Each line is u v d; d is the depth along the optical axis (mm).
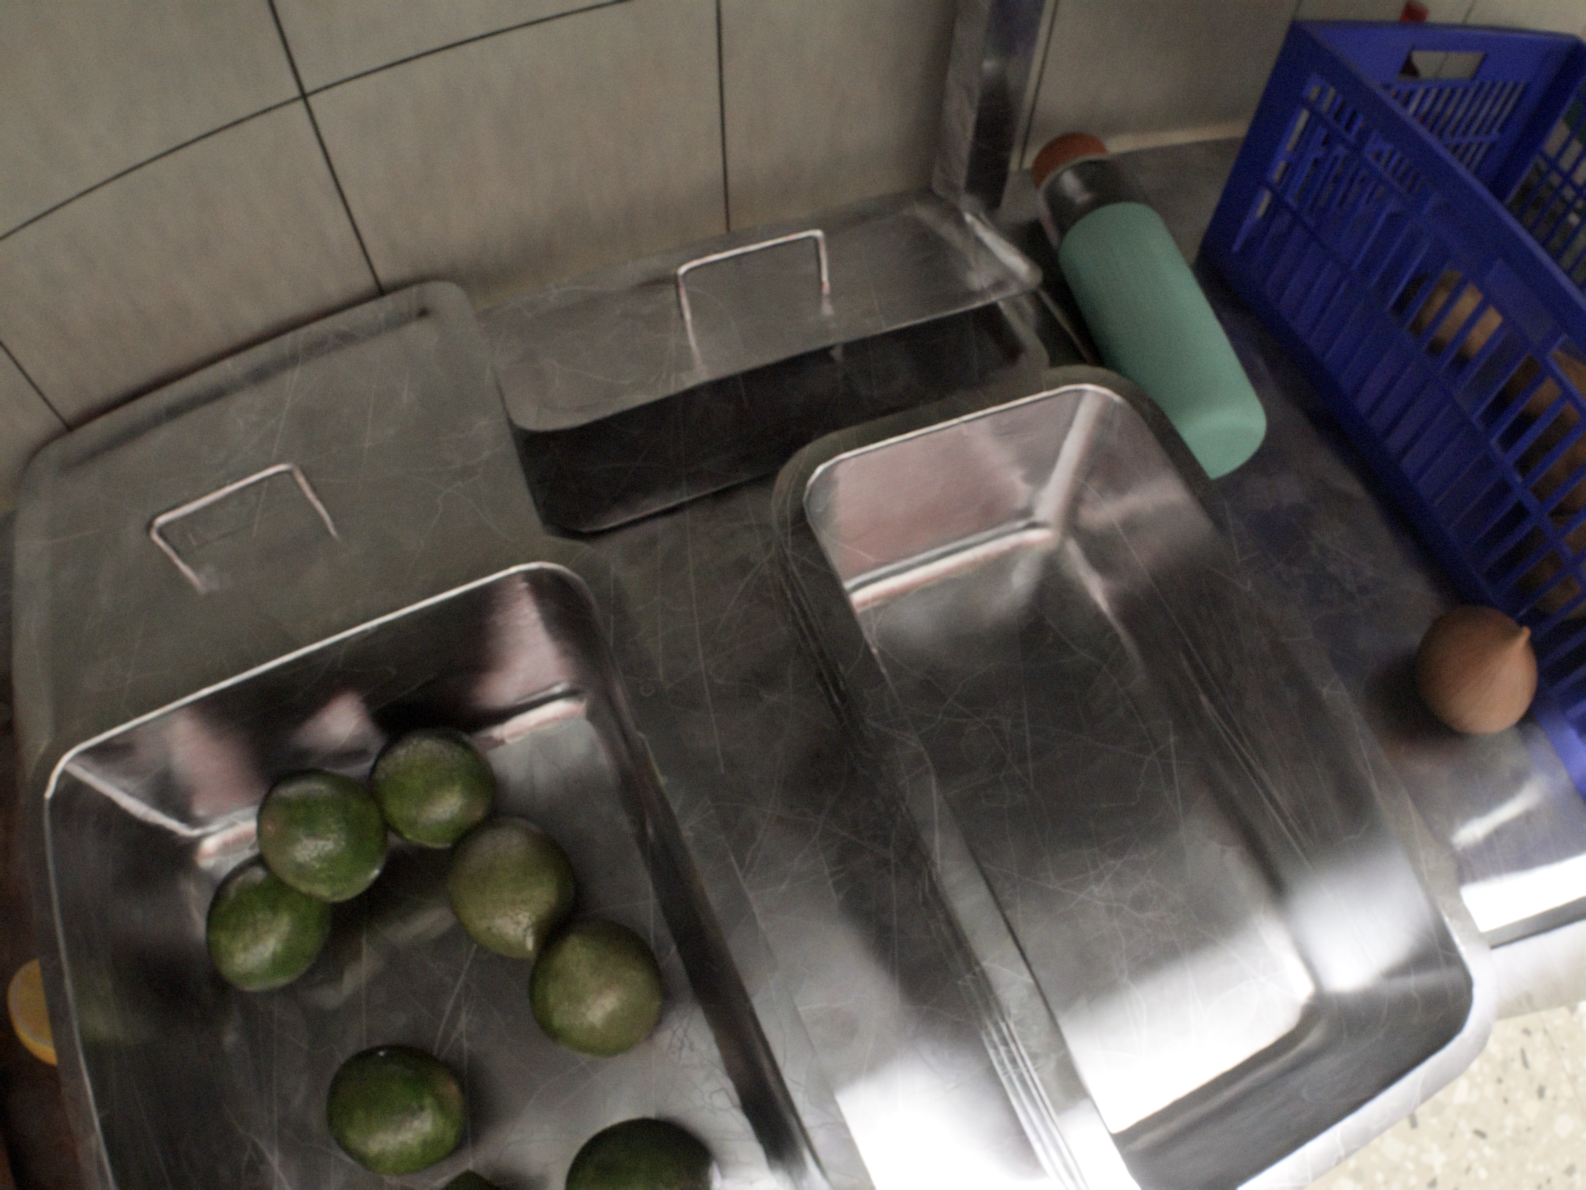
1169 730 450
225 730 346
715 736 492
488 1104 363
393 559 480
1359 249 535
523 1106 364
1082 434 432
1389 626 548
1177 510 400
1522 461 579
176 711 322
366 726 389
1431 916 325
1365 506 585
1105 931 411
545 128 544
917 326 616
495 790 389
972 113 585
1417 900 331
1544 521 479
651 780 351
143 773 340
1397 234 502
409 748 368
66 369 499
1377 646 541
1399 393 623
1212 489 391
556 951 336
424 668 376
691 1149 328
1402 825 334
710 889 311
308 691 352
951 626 468
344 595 469
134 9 343
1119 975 404
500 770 423
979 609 473
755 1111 370
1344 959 381
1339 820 362
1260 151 574
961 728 447
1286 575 557
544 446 551
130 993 309
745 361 518
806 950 451
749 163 639
